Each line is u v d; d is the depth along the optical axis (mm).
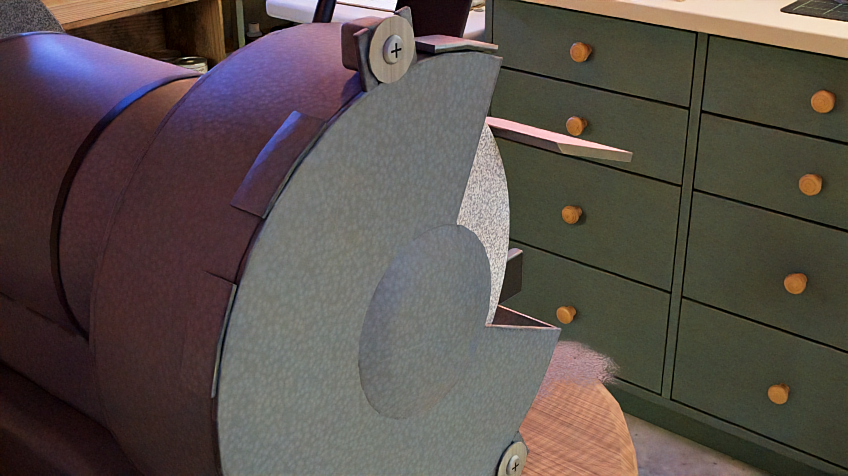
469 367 508
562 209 2174
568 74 2060
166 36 3911
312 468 439
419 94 426
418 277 451
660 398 2168
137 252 413
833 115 1754
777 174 1850
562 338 2285
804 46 1728
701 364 2078
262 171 387
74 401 586
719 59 1851
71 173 508
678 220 2011
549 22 2050
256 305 389
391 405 465
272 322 398
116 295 419
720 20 1805
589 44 2009
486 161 529
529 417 698
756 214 1900
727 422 2085
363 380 448
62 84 550
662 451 2171
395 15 401
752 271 1942
